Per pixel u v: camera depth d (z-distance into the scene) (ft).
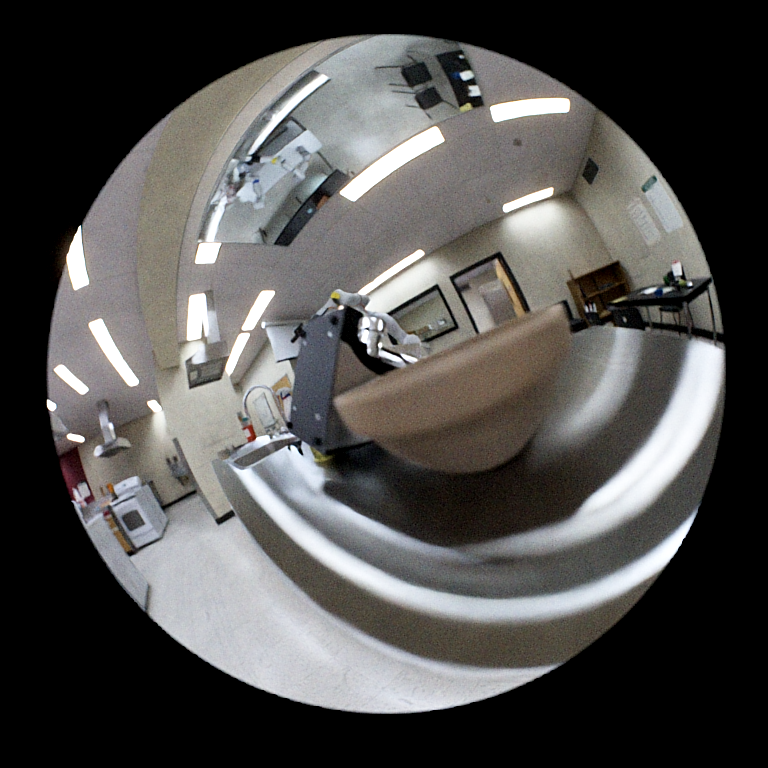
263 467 1.782
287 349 10.497
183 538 3.468
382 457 1.060
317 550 0.446
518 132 1.837
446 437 0.400
